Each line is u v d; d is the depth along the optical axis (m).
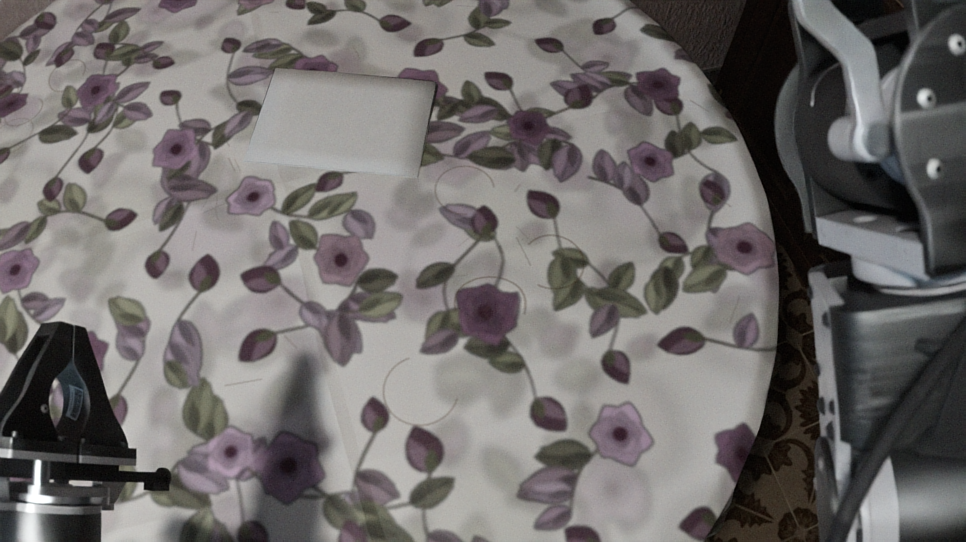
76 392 0.348
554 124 0.824
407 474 0.612
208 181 0.771
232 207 0.753
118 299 0.691
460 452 0.624
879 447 0.155
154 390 0.643
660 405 0.650
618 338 0.685
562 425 0.639
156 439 0.618
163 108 0.828
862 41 0.169
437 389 0.654
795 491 1.336
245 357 0.664
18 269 0.706
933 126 0.156
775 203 1.577
